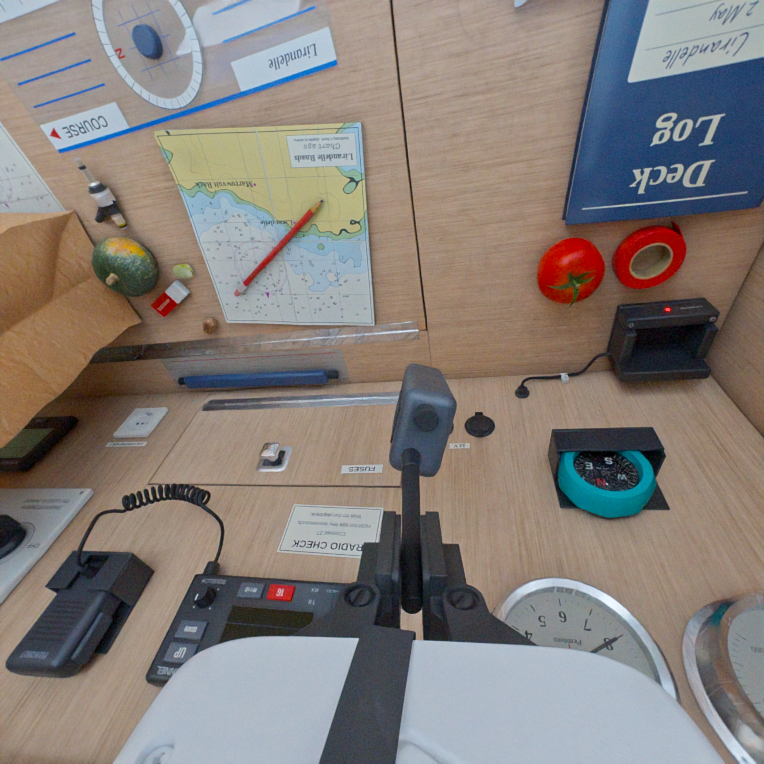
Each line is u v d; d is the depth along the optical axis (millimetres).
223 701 70
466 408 516
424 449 258
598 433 396
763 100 320
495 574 349
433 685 71
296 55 347
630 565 336
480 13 318
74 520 484
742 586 312
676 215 377
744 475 381
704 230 399
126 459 555
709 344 432
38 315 444
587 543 356
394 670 73
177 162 412
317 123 380
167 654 324
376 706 66
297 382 589
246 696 71
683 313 425
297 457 499
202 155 407
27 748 315
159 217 464
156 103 383
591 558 346
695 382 481
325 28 333
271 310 523
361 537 399
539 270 416
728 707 249
